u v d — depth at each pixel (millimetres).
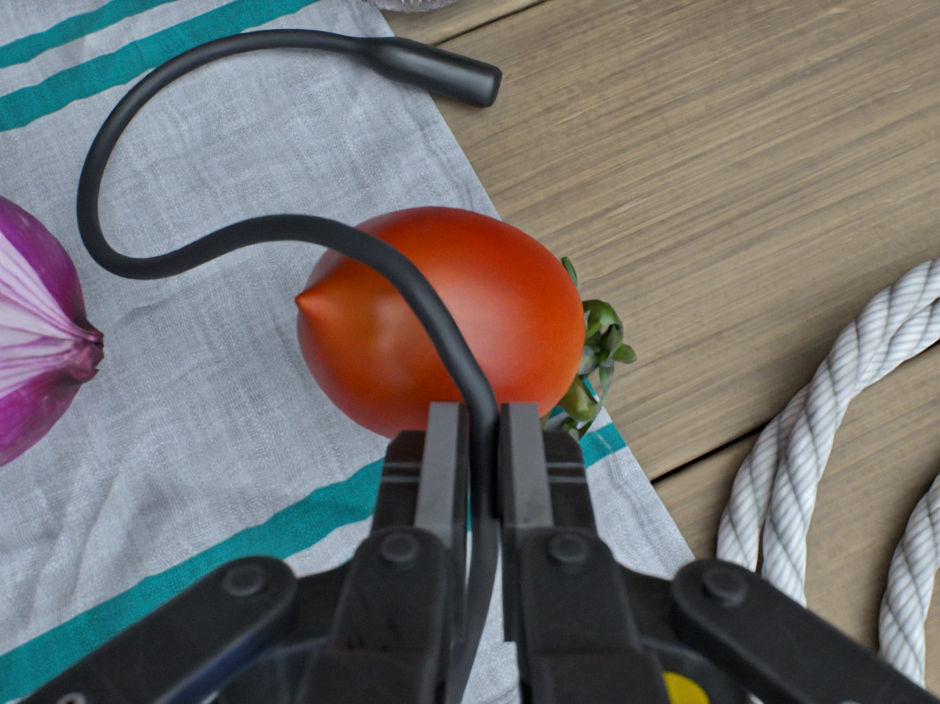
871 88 240
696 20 245
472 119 235
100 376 213
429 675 81
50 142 230
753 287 223
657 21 245
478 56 241
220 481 206
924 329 211
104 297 218
